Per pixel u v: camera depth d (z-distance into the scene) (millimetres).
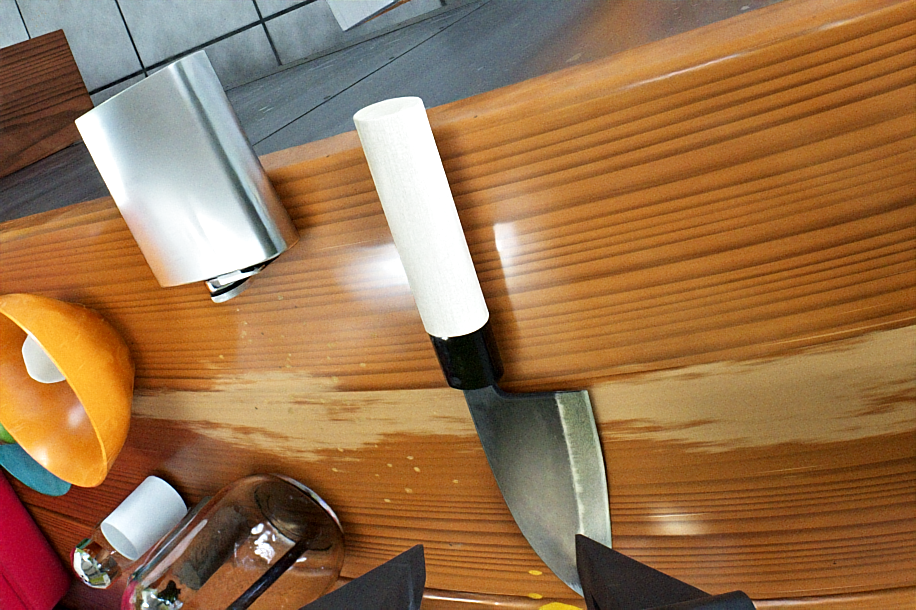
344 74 915
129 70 1756
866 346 238
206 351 388
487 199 289
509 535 329
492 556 338
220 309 373
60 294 442
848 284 237
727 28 260
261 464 396
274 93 1030
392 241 314
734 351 260
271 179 335
